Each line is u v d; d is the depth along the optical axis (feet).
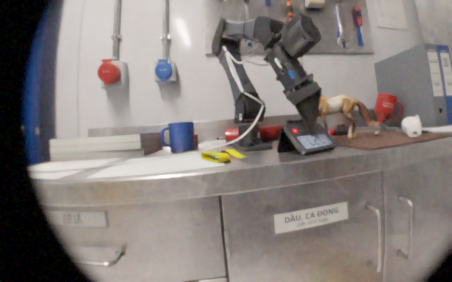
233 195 1.150
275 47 1.524
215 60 3.070
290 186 1.213
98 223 1.002
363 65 3.532
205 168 1.124
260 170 1.088
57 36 2.651
